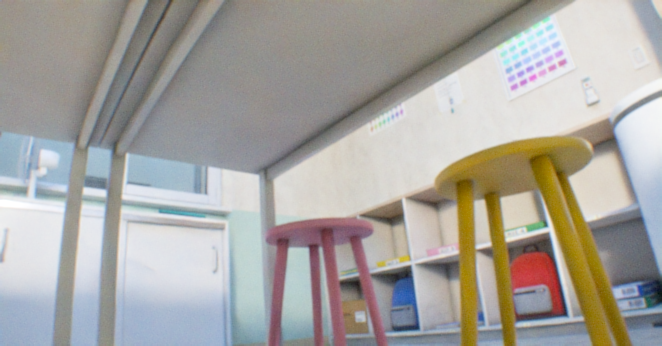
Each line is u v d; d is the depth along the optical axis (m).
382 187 3.217
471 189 0.722
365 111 1.031
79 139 1.017
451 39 0.801
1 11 0.603
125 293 1.905
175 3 0.647
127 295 1.908
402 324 2.490
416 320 2.460
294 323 2.843
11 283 1.592
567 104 2.131
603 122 1.699
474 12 0.726
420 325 2.297
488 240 2.211
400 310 2.522
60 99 0.871
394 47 0.816
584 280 0.537
